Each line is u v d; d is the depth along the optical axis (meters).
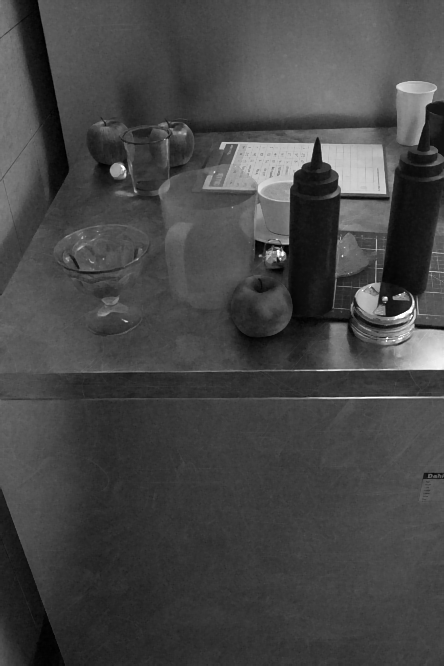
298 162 1.167
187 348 0.763
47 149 1.437
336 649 1.068
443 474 0.812
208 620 1.031
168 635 1.063
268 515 0.873
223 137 1.295
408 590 0.962
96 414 0.775
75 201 1.092
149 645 1.084
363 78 1.273
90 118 1.340
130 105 1.322
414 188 0.734
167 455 0.812
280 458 0.807
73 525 0.902
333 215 0.720
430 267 0.873
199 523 0.889
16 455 0.823
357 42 1.235
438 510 0.853
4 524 1.172
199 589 0.982
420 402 0.744
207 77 1.283
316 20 1.215
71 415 0.778
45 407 0.772
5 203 1.194
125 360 0.750
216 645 1.075
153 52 1.260
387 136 1.261
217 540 0.909
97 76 1.290
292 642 1.060
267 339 0.770
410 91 1.211
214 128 1.343
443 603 0.978
